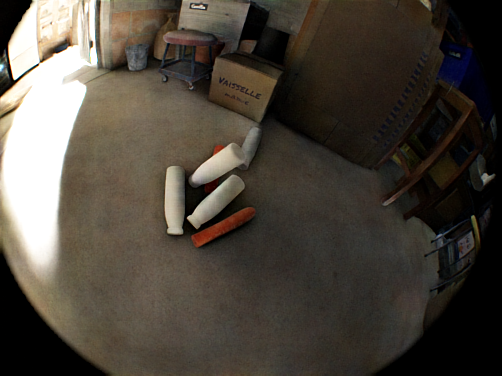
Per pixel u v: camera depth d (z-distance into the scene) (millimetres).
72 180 337
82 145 429
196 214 383
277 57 967
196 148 581
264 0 907
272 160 643
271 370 135
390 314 221
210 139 630
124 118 580
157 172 472
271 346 201
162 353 133
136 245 313
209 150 592
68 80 665
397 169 1009
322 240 454
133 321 174
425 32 227
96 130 494
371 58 484
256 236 424
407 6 210
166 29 923
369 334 180
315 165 696
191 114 705
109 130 516
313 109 749
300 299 310
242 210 433
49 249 166
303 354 174
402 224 585
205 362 143
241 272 345
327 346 185
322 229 483
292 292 324
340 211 554
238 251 383
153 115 638
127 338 128
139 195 405
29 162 258
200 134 634
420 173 437
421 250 465
